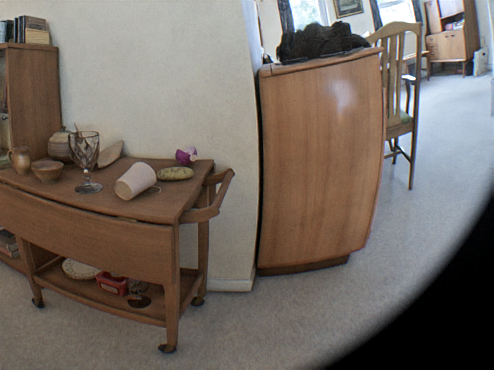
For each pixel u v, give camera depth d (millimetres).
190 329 444
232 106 864
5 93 1075
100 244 488
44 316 532
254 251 712
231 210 766
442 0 2202
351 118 692
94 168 806
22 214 617
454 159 528
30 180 695
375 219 650
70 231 533
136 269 431
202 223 688
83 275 659
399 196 684
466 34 1484
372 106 657
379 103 643
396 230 455
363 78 701
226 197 790
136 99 1045
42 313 550
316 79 796
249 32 1046
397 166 990
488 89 724
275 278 617
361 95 691
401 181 802
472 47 1370
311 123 769
